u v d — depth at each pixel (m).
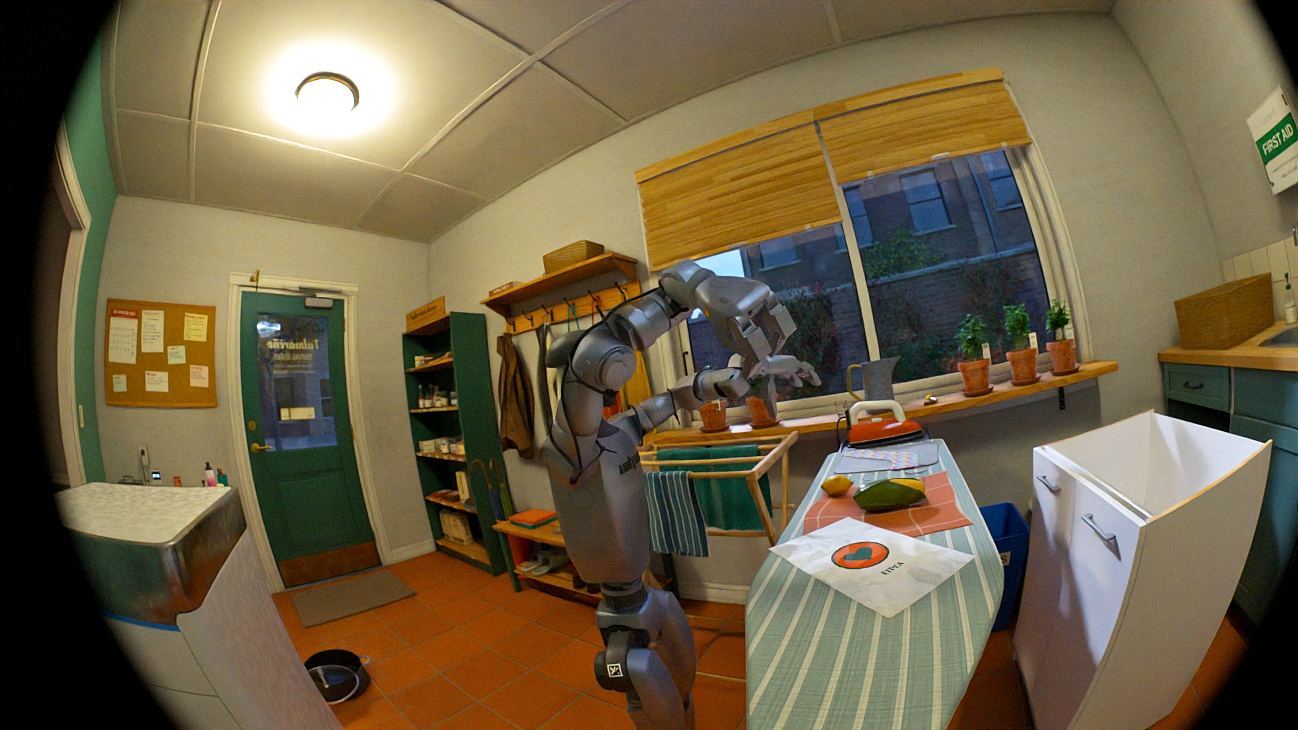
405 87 1.356
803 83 1.686
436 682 0.998
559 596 1.915
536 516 2.061
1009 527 1.126
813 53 1.643
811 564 0.531
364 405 2.370
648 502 1.134
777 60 1.700
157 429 0.815
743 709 0.934
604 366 0.516
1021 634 0.682
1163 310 0.867
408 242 2.943
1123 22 0.750
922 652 0.265
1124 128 0.924
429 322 2.524
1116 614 0.269
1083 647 0.330
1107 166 1.004
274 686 0.264
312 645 0.928
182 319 1.122
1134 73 0.823
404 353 2.728
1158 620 0.194
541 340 2.218
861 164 1.521
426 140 1.792
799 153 1.646
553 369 2.115
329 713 0.460
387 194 2.175
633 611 0.640
